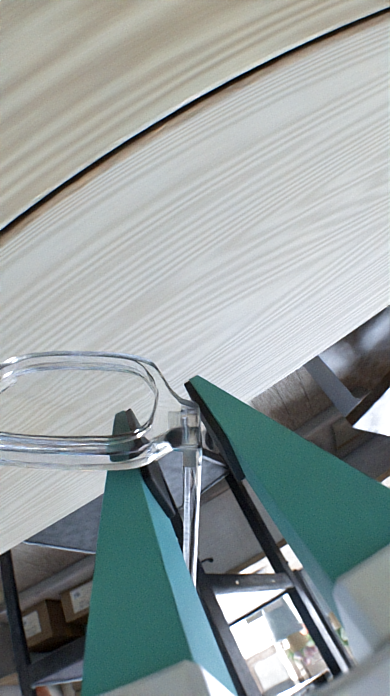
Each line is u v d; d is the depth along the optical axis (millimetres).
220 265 177
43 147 118
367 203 186
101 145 125
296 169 159
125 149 130
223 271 180
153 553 64
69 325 165
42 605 1911
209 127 135
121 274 160
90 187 133
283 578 1101
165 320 185
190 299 183
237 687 614
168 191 145
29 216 131
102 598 59
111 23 101
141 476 87
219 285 184
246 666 666
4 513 229
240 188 156
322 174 166
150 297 173
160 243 158
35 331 160
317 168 163
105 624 54
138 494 80
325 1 116
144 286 168
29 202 127
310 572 65
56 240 140
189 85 122
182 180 144
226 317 199
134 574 62
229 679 56
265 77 129
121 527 73
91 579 1936
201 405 104
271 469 72
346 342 1304
